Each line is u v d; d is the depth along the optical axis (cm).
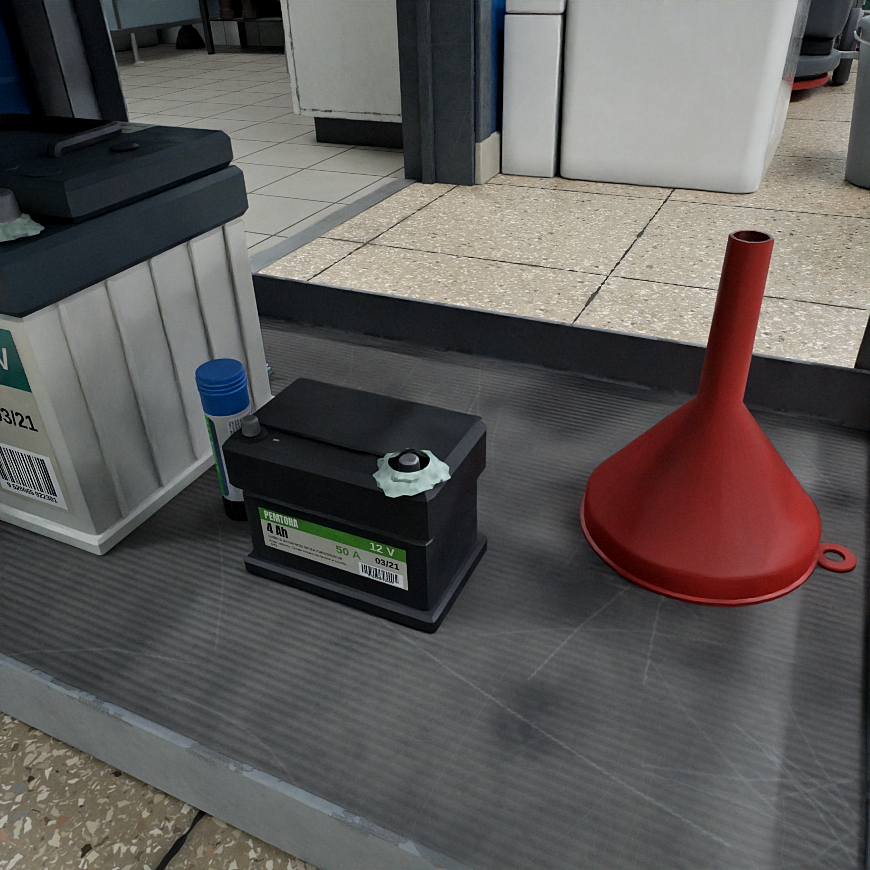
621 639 36.9
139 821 44.3
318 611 39.1
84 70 64.7
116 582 41.3
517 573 40.9
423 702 34.2
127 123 48.1
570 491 46.8
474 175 153.3
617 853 28.4
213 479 49.0
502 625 37.9
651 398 55.7
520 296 106.3
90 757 47.9
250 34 367.6
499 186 152.6
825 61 207.3
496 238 126.8
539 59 145.7
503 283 110.4
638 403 55.2
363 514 35.2
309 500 36.4
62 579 41.6
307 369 61.1
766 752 31.7
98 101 66.5
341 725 33.4
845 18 200.9
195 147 43.4
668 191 146.1
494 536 43.5
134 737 29.8
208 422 42.0
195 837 43.4
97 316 39.7
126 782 46.4
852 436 50.8
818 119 194.3
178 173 42.5
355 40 172.6
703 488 38.4
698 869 27.8
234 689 35.2
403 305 62.9
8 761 47.8
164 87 271.0
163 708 34.4
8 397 39.6
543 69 146.3
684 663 35.6
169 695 35.0
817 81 212.1
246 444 36.8
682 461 39.1
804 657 35.7
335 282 112.7
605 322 98.4
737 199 140.4
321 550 38.5
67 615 39.4
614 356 57.1
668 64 136.8
